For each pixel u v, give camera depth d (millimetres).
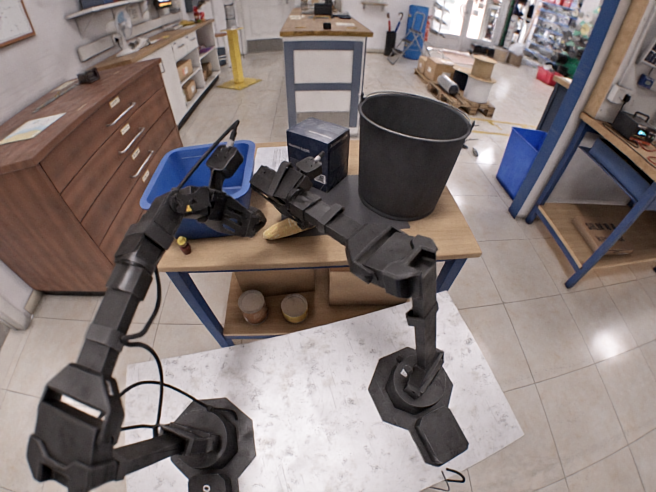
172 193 361
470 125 649
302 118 2307
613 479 744
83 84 1220
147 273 311
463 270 1527
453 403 619
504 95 3802
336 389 647
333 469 524
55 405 205
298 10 3124
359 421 596
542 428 949
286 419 595
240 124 2650
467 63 5082
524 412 1006
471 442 553
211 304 1349
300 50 1875
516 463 868
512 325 1296
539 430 945
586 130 1227
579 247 1419
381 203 765
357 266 403
